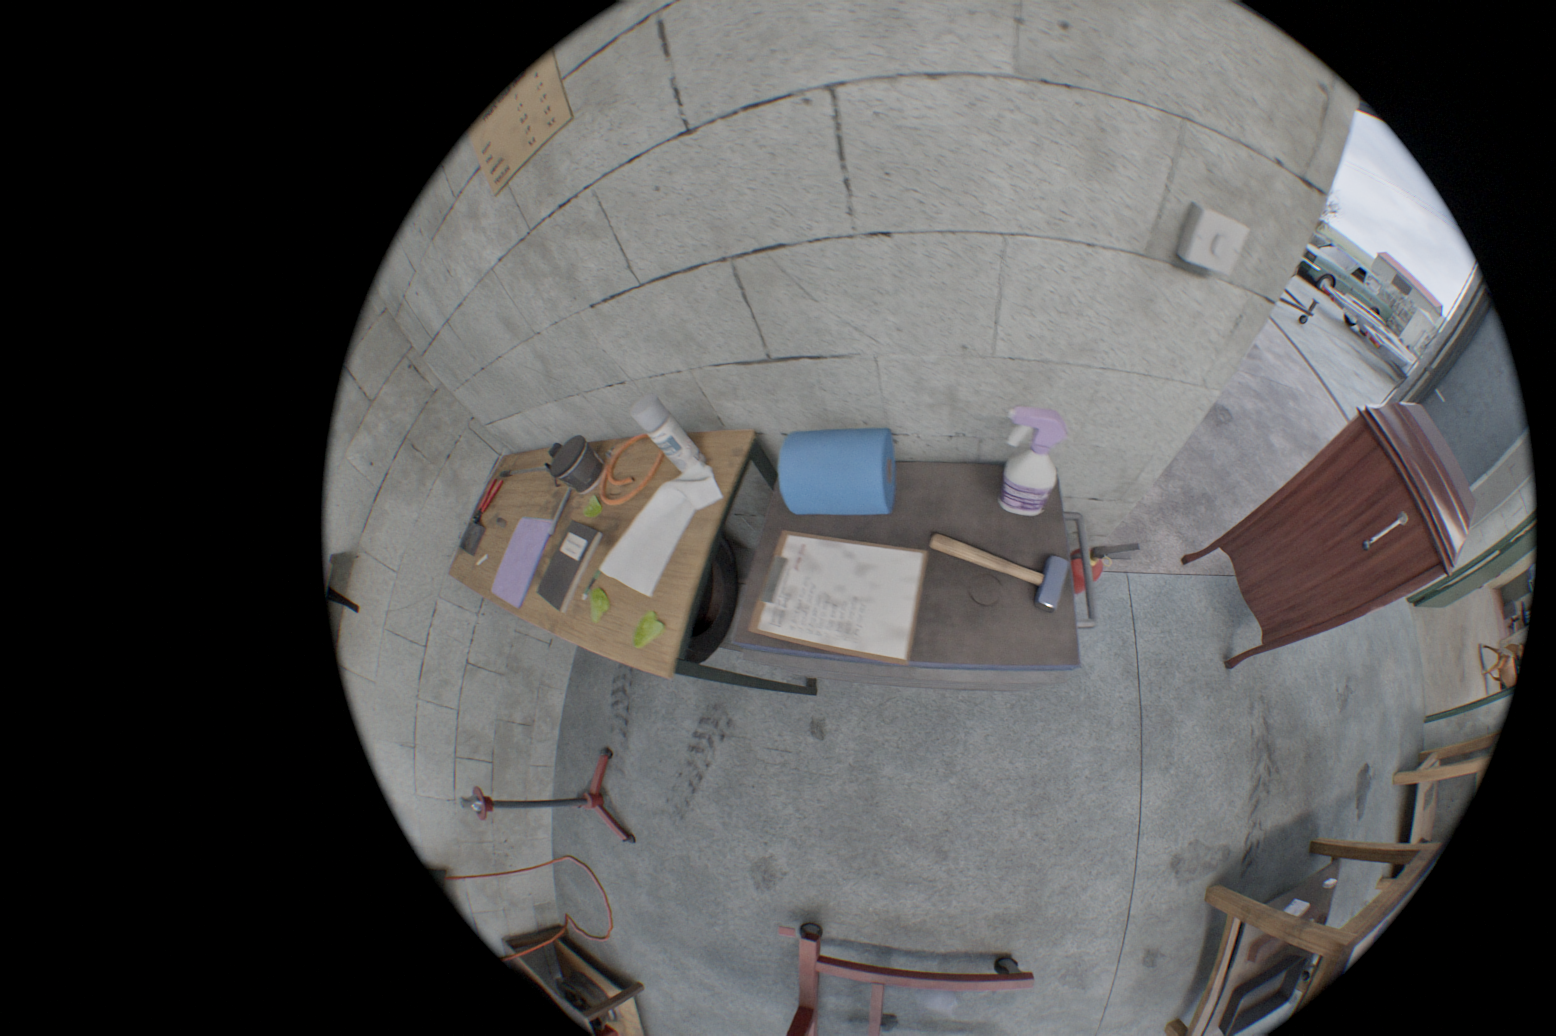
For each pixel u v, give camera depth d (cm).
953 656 59.8
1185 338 49.5
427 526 51.1
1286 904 46.4
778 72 19.6
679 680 127.3
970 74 21.3
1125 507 99.6
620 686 124.2
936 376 66.1
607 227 33.7
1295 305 278.6
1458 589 73.6
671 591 56.7
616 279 43.2
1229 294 39.7
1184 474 169.7
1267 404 202.1
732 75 18.4
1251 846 79.1
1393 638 106.8
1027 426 54.3
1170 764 104.9
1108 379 61.3
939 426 78.6
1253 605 106.5
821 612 63.9
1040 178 32.7
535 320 45.4
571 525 63.4
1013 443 58.6
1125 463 82.4
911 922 82.8
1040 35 15.0
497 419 73.2
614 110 16.2
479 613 76.0
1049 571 62.5
